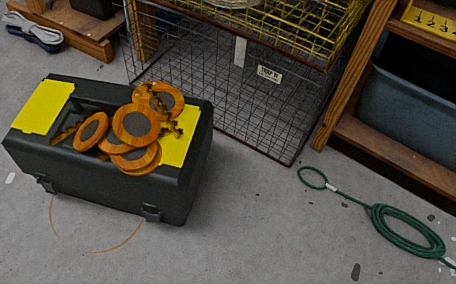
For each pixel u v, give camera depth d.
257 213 0.875
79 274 0.805
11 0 1.379
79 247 0.844
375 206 0.841
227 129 1.028
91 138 0.669
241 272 0.794
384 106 0.778
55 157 0.708
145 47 1.154
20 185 0.951
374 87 0.759
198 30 1.213
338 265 0.786
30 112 0.763
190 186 0.694
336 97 0.782
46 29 1.258
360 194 0.888
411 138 0.791
